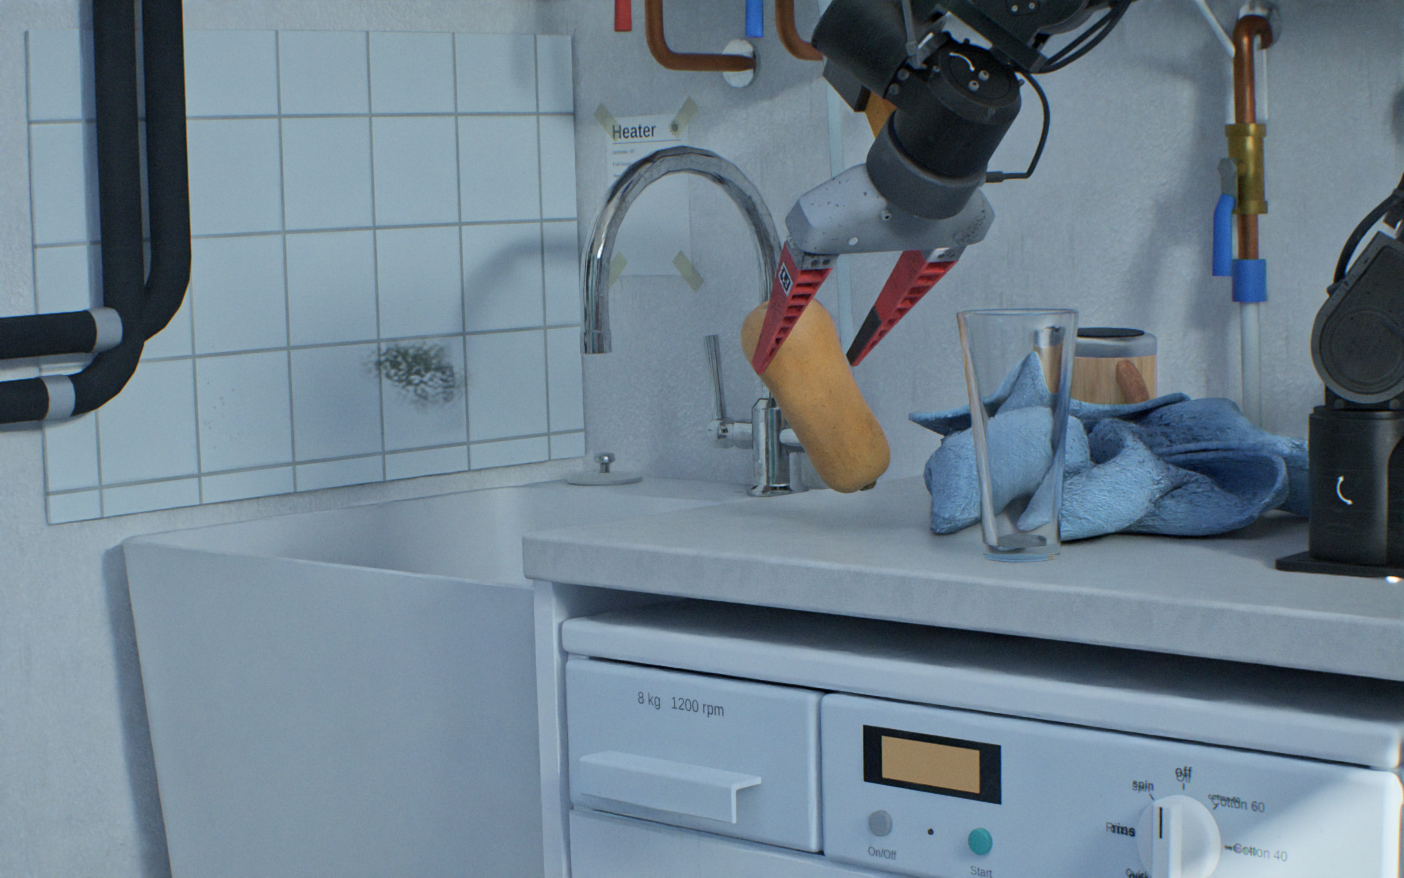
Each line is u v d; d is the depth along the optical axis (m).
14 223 2.060
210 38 2.162
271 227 2.228
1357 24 1.858
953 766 1.464
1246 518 1.535
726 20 2.307
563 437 2.490
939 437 2.205
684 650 1.607
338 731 1.941
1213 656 1.321
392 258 2.324
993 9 1.390
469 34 2.358
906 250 1.524
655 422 2.444
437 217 2.355
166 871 2.230
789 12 2.104
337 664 1.926
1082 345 1.787
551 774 1.711
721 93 2.325
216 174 2.183
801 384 1.617
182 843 2.126
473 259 2.390
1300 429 1.950
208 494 2.212
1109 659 1.475
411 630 1.855
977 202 1.507
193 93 2.157
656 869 1.656
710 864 1.620
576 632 1.675
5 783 2.108
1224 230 1.894
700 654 1.598
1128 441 1.544
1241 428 1.643
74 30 2.068
